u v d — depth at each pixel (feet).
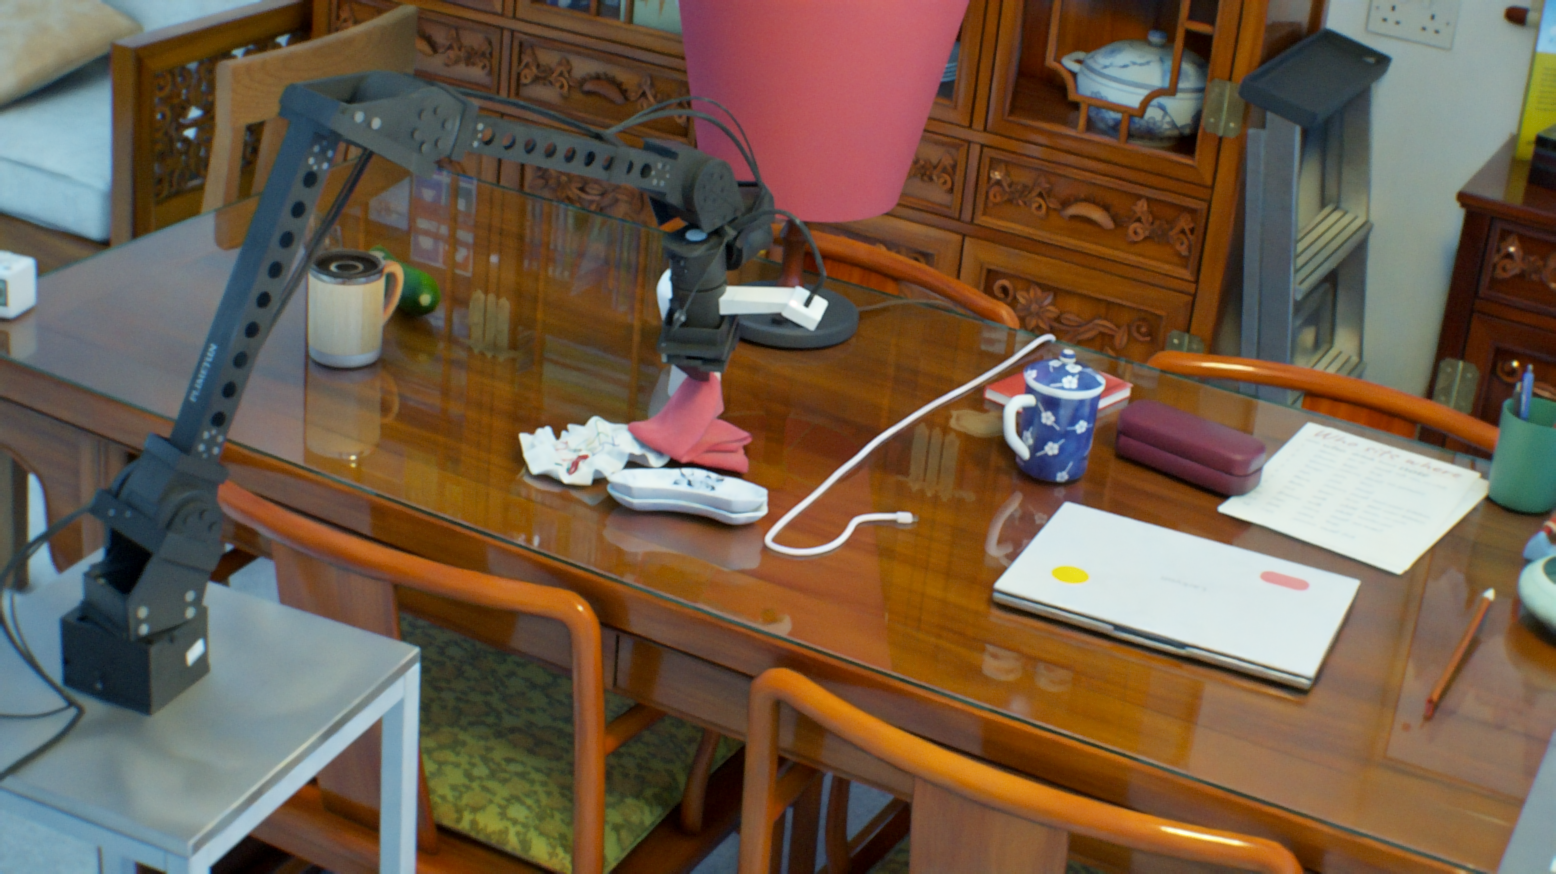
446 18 13.751
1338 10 12.660
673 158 7.527
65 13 15.251
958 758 6.525
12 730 6.200
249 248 6.376
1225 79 11.689
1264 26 11.525
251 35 14.137
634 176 7.386
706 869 10.482
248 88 10.415
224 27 13.887
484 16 13.622
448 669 8.869
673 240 7.755
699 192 7.569
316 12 14.186
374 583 7.317
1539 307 11.264
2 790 6.040
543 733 8.529
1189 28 11.709
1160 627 7.172
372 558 7.271
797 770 7.430
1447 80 12.495
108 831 5.939
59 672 6.506
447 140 6.613
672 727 8.681
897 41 8.456
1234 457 8.188
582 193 13.683
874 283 10.364
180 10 15.330
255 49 14.297
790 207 8.762
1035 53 13.440
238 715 6.422
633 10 13.198
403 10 11.422
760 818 7.169
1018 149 12.322
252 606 6.990
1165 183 12.001
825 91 8.488
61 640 6.399
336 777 7.991
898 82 8.575
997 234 12.523
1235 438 8.312
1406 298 12.961
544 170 13.756
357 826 8.077
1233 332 12.663
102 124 14.578
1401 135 12.703
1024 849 6.495
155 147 13.700
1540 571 7.532
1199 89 12.278
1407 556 7.944
